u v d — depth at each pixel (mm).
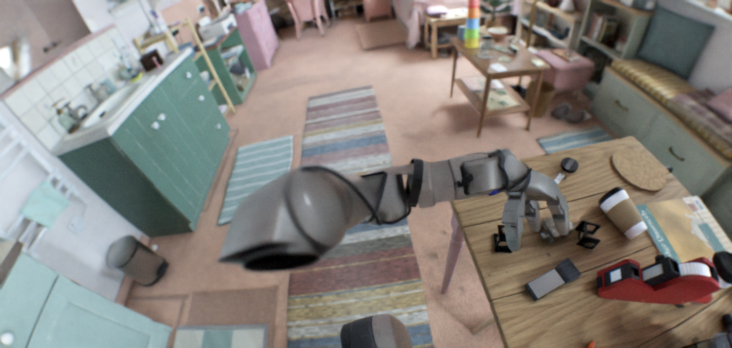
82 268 1107
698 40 1052
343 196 242
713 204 1015
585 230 453
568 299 405
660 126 1234
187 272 1428
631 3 1299
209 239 1577
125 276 1375
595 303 388
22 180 854
